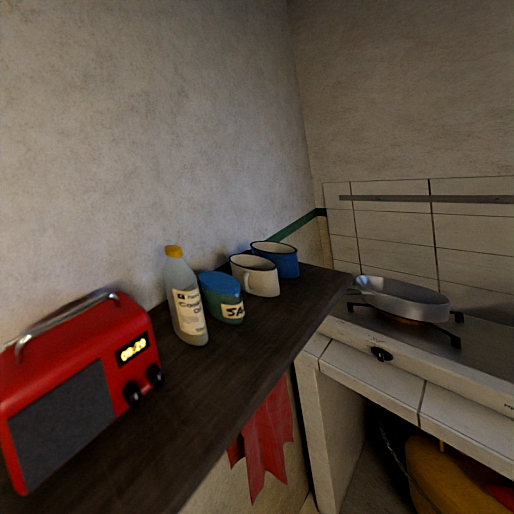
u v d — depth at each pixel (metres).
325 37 0.725
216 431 0.223
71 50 0.375
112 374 0.237
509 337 0.485
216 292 0.358
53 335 0.261
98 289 0.384
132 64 0.438
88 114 0.386
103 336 0.245
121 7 0.429
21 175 0.328
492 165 0.529
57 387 0.207
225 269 0.525
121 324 0.259
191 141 0.515
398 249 0.688
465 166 0.560
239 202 0.603
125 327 0.255
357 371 0.531
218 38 0.581
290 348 0.296
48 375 0.211
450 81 0.551
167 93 0.482
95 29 0.399
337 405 0.681
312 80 0.778
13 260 0.319
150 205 0.448
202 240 0.522
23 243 0.326
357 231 0.761
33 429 0.194
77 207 0.370
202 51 0.547
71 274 0.361
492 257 0.552
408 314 0.545
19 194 0.326
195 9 0.539
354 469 0.734
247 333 0.333
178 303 0.330
